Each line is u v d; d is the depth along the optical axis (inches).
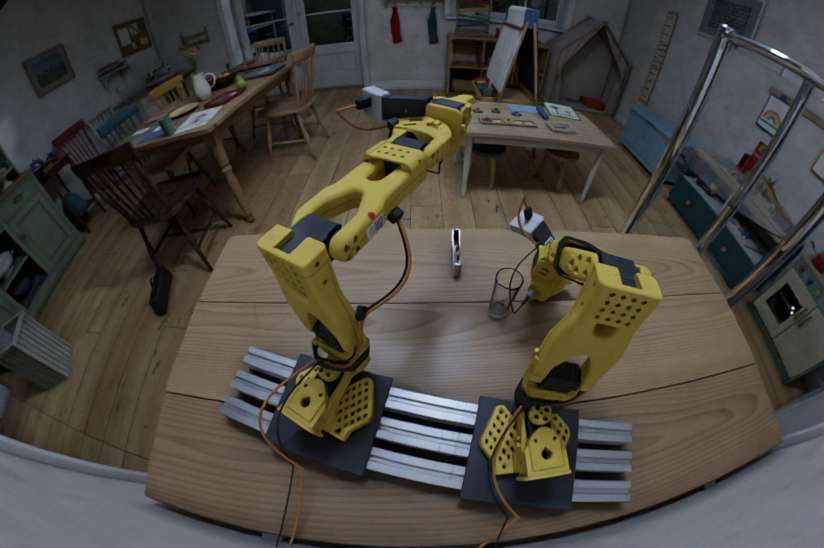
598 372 9.19
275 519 11.17
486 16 106.96
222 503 11.21
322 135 99.52
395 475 12.25
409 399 14.69
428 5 99.23
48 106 46.74
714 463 12.10
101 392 38.99
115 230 69.76
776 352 45.26
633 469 12.78
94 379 40.31
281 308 19.13
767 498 6.06
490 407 14.18
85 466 10.65
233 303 19.22
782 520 3.85
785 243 19.28
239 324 18.20
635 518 11.65
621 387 15.95
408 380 16.45
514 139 61.75
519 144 62.77
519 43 60.92
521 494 11.44
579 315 7.86
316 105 121.35
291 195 76.36
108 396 38.85
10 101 29.95
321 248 7.40
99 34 55.67
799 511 3.61
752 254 53.24
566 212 73.78
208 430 13.66
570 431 13.25
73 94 56.20
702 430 13.60
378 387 14.75
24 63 28.80
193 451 12.73
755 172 27.89
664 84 87.29
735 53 50.27
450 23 106.95
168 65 94.50
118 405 38.24
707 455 12.52
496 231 24.04
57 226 54.82
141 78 89.93
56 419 32.45
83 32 47.51
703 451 12.74
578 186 81.96
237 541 9.59
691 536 6.46
